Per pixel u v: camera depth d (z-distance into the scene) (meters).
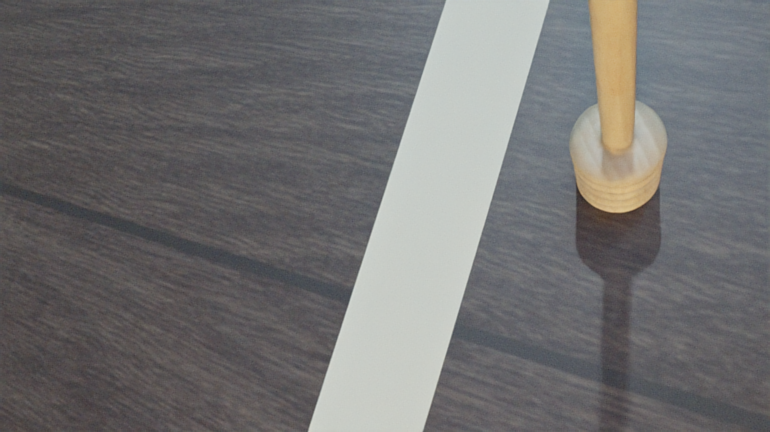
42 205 0.224
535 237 0.163
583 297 0.155
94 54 0.234
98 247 0.211
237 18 0.214
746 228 0.147
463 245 0.168
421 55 0.187
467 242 0.168
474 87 0.178
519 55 0.176
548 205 0.164
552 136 0.168
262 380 0.179
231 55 0.211
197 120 0.209
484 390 0.158
